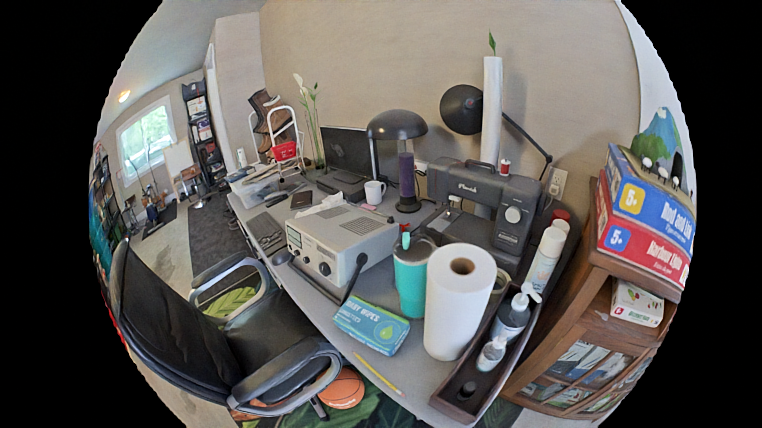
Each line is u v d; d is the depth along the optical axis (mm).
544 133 664
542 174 682
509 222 607
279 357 514
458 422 316
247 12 1537
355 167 1189
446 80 835
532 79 610
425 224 830
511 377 630
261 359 682
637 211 228
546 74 567
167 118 2858
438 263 385
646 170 225
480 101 724
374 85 1102
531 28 516
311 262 669
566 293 533
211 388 357
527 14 495
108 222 1430
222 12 1236
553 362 473
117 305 146
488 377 397
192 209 2894
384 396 908
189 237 2209
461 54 739
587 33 380
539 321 798
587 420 350
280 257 792
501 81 607
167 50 1221
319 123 1609
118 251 289
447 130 940
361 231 705
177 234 2284
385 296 656
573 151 611
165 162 2863
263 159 2368
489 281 337
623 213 253
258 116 2048
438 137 986
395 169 1262
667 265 163
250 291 1549
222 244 2086
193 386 300
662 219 179
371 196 1103
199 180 3391
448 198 754
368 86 1133
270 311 899
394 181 1308
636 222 236
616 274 283
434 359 469
